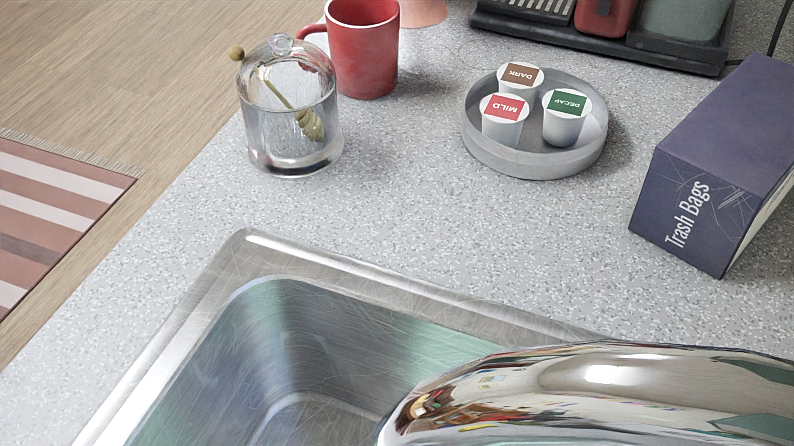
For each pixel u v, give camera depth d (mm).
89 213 1919
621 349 143
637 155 710
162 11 2667
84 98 2290
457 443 167
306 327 644
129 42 2519
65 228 1880
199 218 652
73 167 2049
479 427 159
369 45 722
